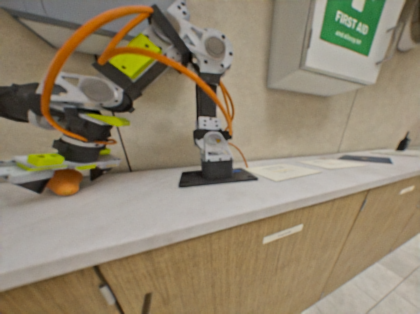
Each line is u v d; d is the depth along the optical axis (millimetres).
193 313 248
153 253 169
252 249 247
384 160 565
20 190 288
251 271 273
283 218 249
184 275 204
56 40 275
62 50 127
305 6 338
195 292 228
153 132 428
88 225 167
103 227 163
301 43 361
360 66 437
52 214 193
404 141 853
